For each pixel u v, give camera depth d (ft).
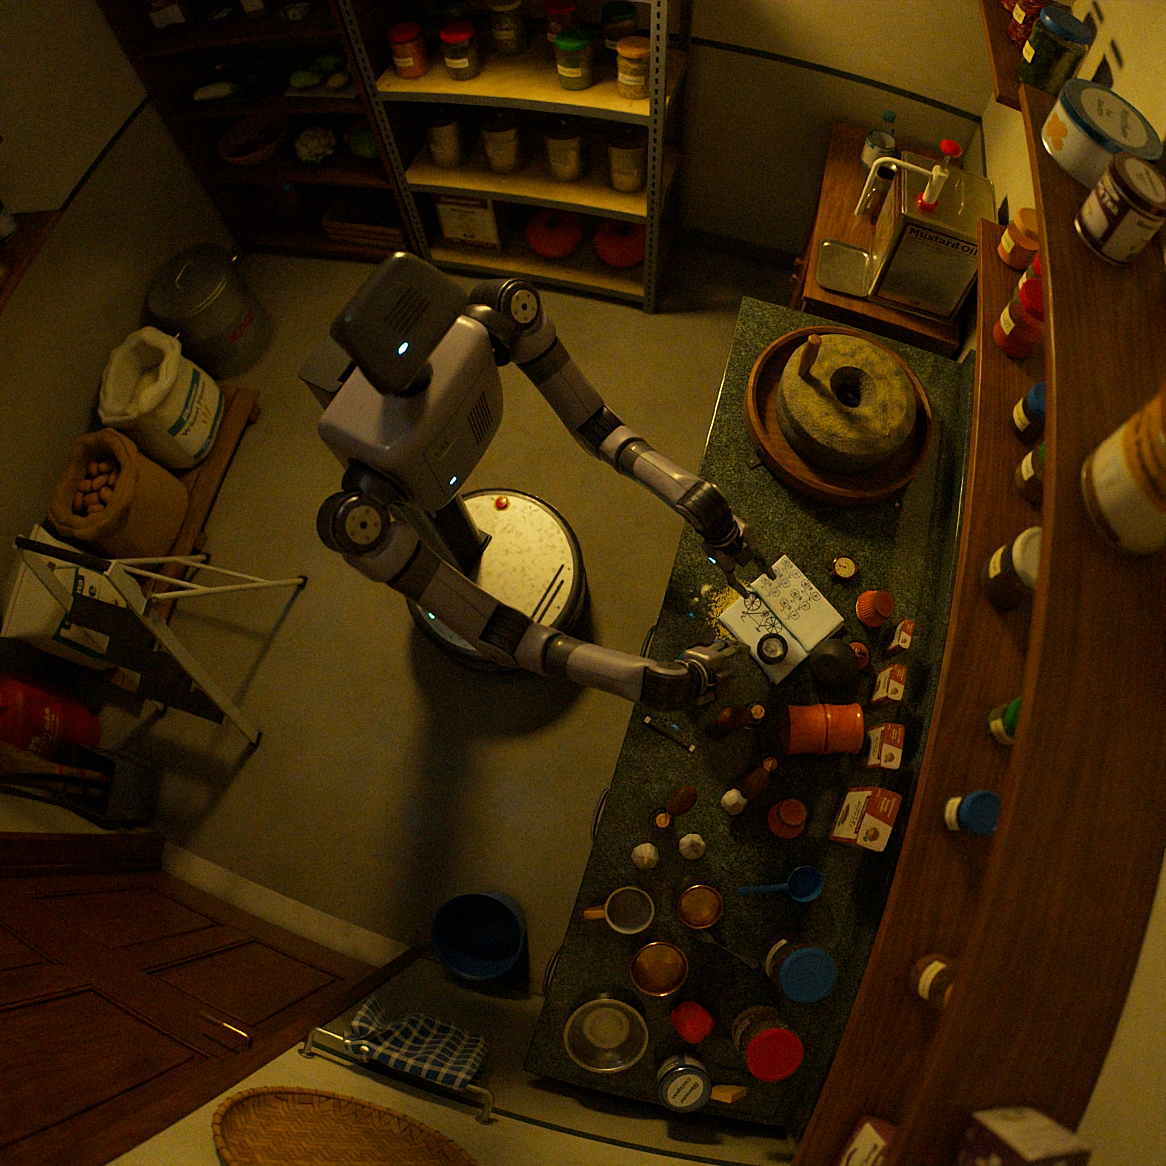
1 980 3.298
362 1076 3.829
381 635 8.105
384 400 3.716
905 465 5.267
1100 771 1.992
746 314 5.697
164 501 7.657
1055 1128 1.514
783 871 4.708
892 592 5.121
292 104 6.507
